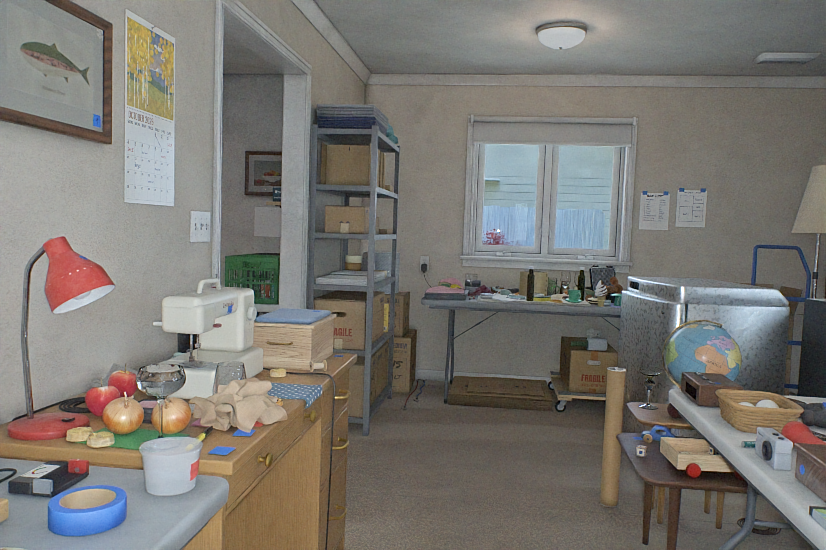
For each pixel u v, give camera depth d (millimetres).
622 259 5235
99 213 1881
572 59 4712
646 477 2251
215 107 2597
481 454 3706
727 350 2767
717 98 5078
